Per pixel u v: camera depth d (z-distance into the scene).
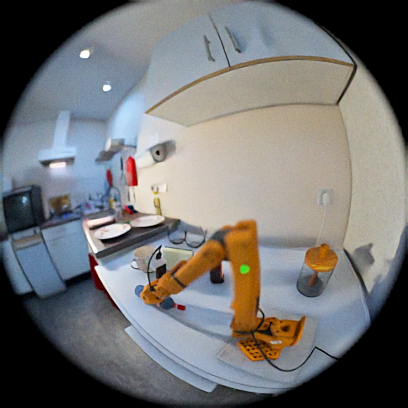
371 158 0.142
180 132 0.784
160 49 0.360
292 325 0.102
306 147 0.421
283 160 0.496
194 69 0.299
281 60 0.167
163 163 0.916
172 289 0.159
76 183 1.423
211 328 0.191
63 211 1.083
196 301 0.281
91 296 0.842
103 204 1.549
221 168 0.675
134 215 1.100
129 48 0.480
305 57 0.114
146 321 0.201
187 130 0.752
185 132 0.762
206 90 0.370
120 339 0.464
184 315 0.233
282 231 0.546
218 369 0.083
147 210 1.140
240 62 0.219
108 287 0.291
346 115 0.219
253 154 0.569
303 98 0.321
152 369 0.264
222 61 0.243
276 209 0.551
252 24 0.121
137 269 0.395
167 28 0.361
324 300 0.160
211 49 0.243
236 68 0.247
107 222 0.818
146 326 0.185
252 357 0.088
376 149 0.104
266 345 0.106
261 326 0.121
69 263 0.905
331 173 0.372
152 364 0.312
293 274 0.310
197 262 0.128
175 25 0.340
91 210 1.455
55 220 0.898
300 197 0.478
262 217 0.596
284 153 0.487
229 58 0.229
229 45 0.208
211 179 0.720
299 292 0.231
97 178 1.753
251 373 0.057
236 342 0.138
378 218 0.119
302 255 0.390
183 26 0.246
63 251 0.868
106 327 0.531
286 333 0.093
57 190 1.126
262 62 0.200
